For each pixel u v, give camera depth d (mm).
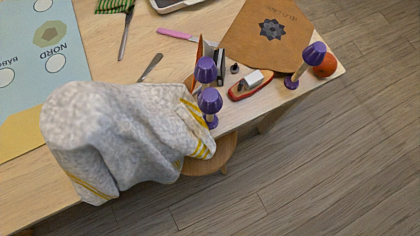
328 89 1358
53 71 540
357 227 1093
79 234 1063
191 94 485
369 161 1211
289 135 1258
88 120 296
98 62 555
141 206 1122
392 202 1135
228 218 1112
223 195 1150
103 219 1093
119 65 552
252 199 1144
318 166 1202
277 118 947
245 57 562
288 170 1194
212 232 1088
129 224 1090
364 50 1467
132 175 431
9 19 597
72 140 286
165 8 573
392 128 1279
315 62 402
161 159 434
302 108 1313
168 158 471
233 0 629
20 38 575
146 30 589
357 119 1296
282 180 1177
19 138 480
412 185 1166
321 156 1220
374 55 1456
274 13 614
